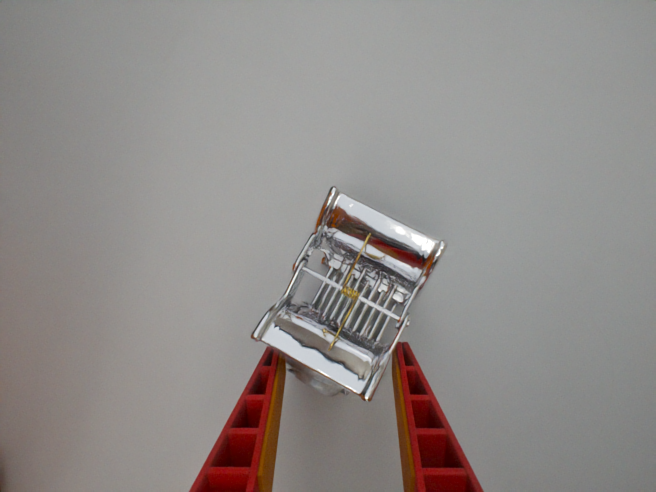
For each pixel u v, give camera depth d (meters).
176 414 0.232
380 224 0.175
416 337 0.231
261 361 0.184
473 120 0.246
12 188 0.254
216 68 0.258
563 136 0.242
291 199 0.245
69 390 0.237
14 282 0.246
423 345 0.230
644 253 0.231
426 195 0.241
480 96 0.247
